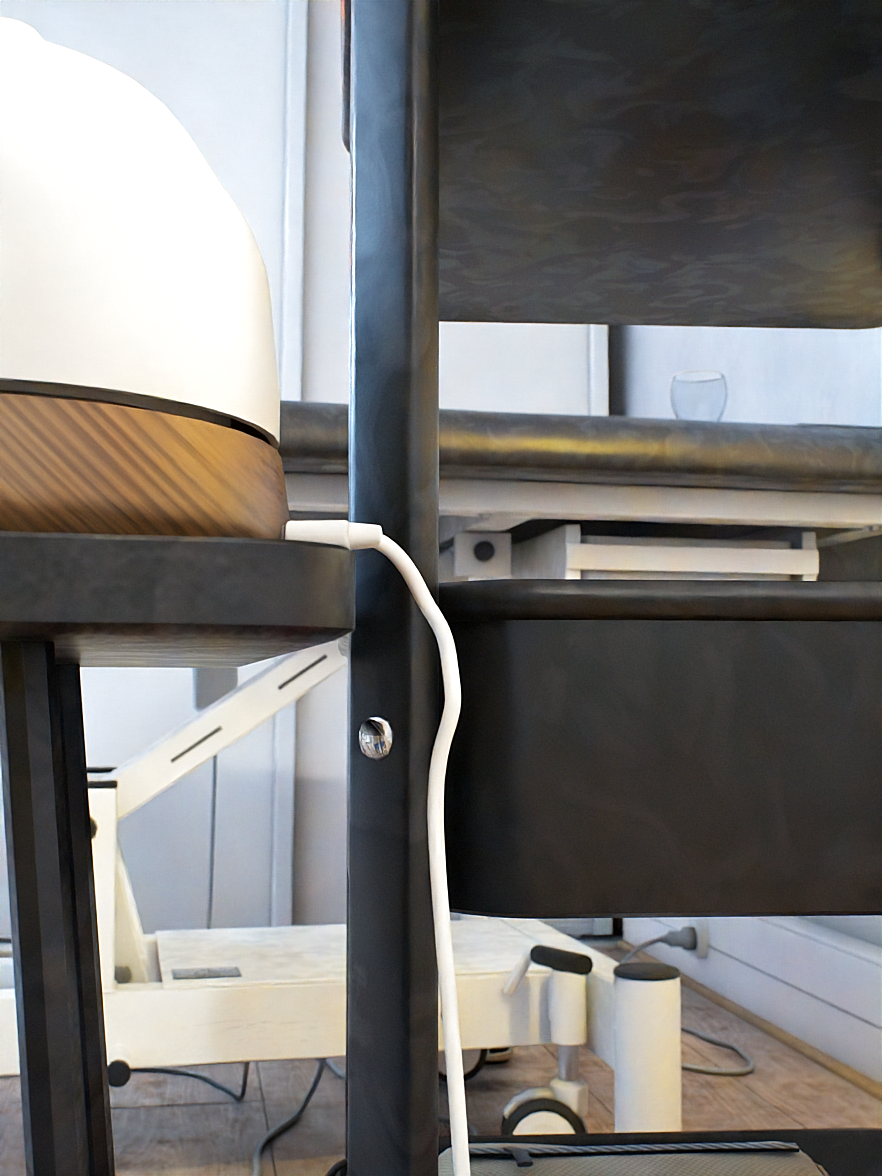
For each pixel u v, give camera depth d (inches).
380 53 15.53
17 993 10.82
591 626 14.91
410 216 15.12
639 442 48.94
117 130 11.26
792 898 14.85
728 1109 62.16
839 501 53.48
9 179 10.46
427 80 15.33
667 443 49.18
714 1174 26.22
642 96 19.34
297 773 102.86
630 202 23.46
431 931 14.71
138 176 11.07
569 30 17.44
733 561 55.11
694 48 17.92
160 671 100.15
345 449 46.53
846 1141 30.31
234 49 104.40
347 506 49.27
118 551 9.86
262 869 100.37
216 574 10.00
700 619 14.97
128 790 54.63
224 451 11.37
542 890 14.67
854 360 72.29
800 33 17.51
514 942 60.03
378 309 15.33
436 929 12.11
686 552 54.69
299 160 104.18
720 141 20.90
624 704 14.87
